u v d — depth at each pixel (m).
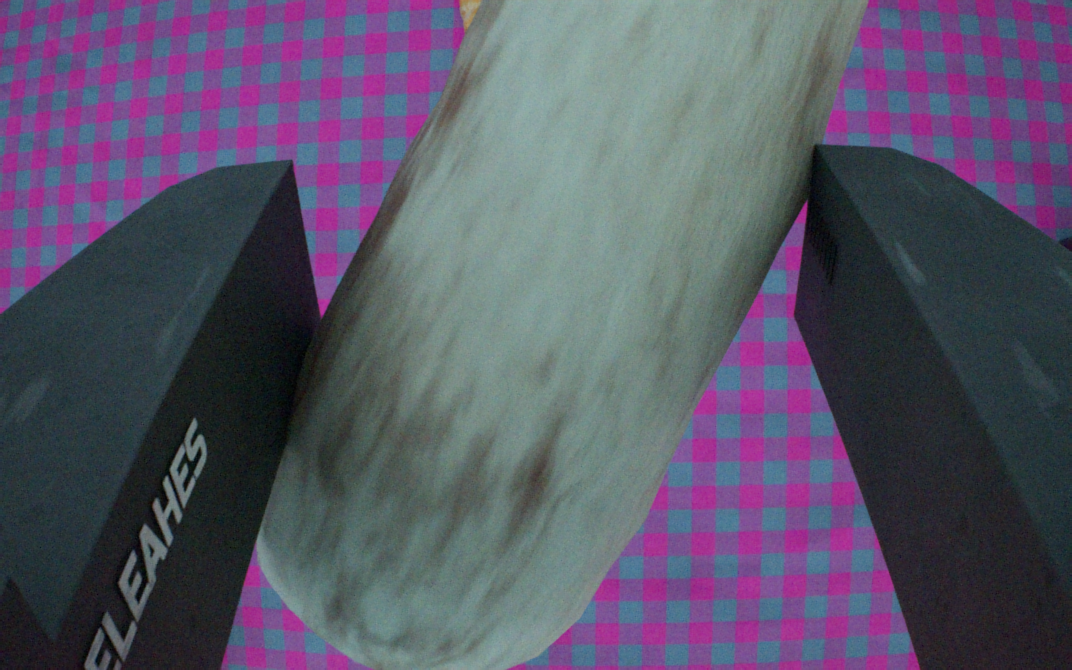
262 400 0.093
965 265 0.081
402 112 0.441
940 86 0.419
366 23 0.443
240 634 0.443
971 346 0.070
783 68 0.094
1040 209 0.414
